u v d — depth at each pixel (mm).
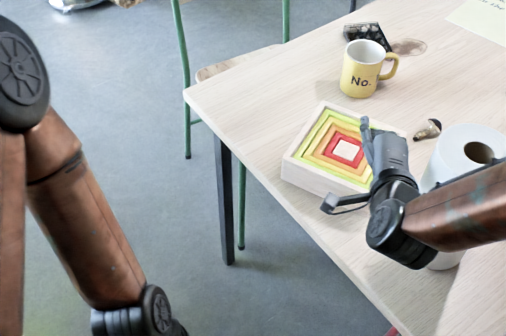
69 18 2527
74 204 468
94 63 2307
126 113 2103
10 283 357
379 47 1053
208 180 1882
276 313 1555
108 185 1865
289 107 1070
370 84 1058
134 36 2436
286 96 1091
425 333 762
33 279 1624
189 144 1873
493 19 1271
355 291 1602
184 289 1604
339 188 877
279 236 1730
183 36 1481
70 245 480
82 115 2095
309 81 1122
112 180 1880
